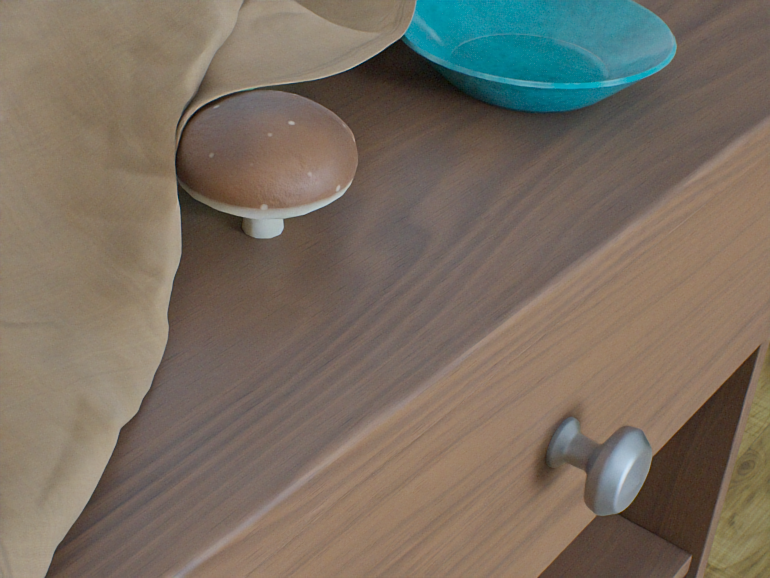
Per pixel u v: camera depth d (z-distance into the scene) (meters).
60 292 0.352
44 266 0.362
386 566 0.382
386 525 0.370
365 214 0.404
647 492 0.831
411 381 0.333
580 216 0.411
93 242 0.367
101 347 0.325
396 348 0.345
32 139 0.398
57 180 0.389
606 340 0.459
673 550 0.829
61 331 0.333
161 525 0.284
